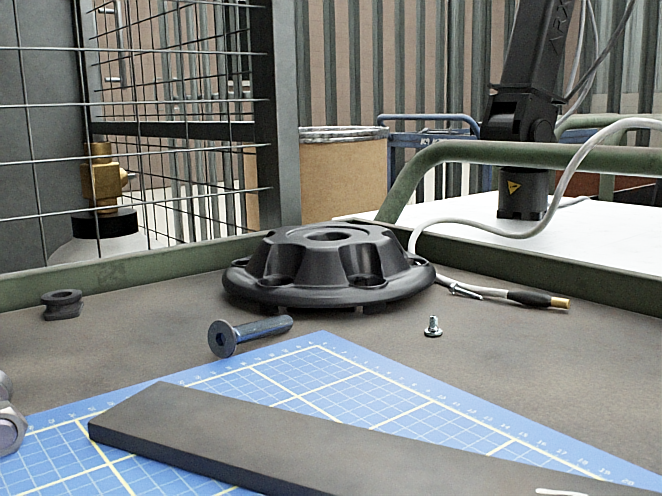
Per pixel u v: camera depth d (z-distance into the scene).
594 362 0.363
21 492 0.245
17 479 0.254
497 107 0.743
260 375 0.351
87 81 1.216
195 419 0.281
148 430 0.272
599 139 0.456
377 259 0.482
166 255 0.559
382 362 0.364
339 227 0.556
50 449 0.277
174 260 0.565
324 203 2.159
